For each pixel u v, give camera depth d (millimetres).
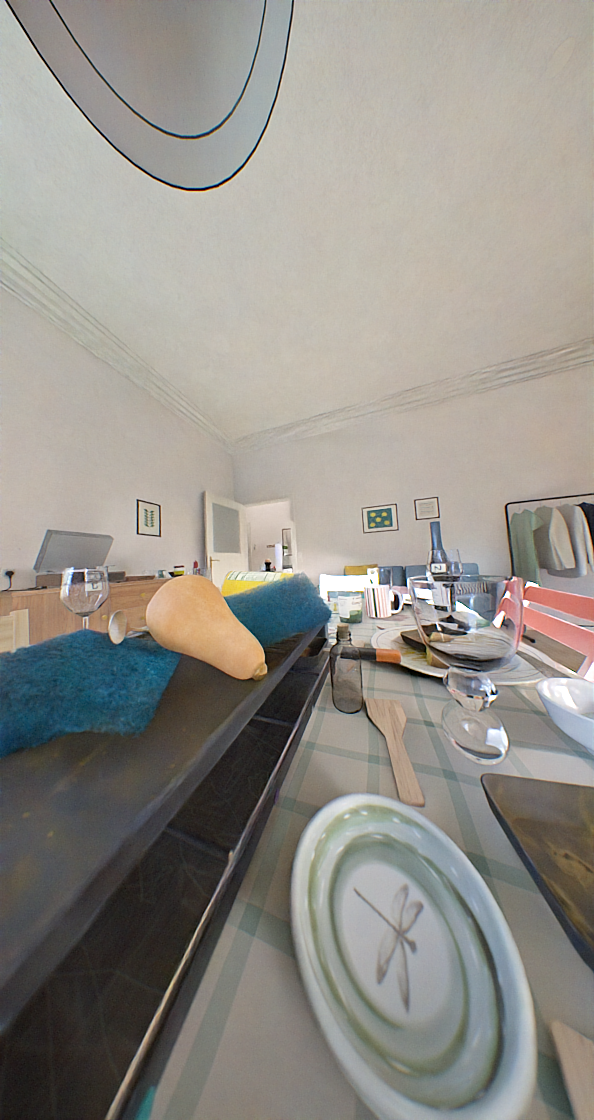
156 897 103
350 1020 85
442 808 166
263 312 2139
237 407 3395
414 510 3280
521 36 1049
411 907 114
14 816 85
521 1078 69
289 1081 81
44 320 1916
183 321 2181
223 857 114
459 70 1116
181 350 2469
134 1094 66
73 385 2076
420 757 208
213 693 161
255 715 219
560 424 2761
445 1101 70
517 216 1610
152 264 1765
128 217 1525
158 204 1477
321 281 1925
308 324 2266
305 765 207
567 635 587
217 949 109
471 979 93
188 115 374
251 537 6418
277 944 110
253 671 171
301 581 281
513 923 113
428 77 1129
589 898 118
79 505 2055
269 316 2176
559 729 233
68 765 106
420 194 1491
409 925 108
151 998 79
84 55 322
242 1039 88
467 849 142
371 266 1844
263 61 325
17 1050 71
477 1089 72
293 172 1383
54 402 1940
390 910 113
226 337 2354
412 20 1007
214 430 3841
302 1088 79
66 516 1962
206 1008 95
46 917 55
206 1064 84
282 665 189
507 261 1856
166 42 335
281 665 188
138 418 2651
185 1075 82
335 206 1523
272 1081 81
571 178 1457
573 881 124
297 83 1127
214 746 109
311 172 1386
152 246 1667
